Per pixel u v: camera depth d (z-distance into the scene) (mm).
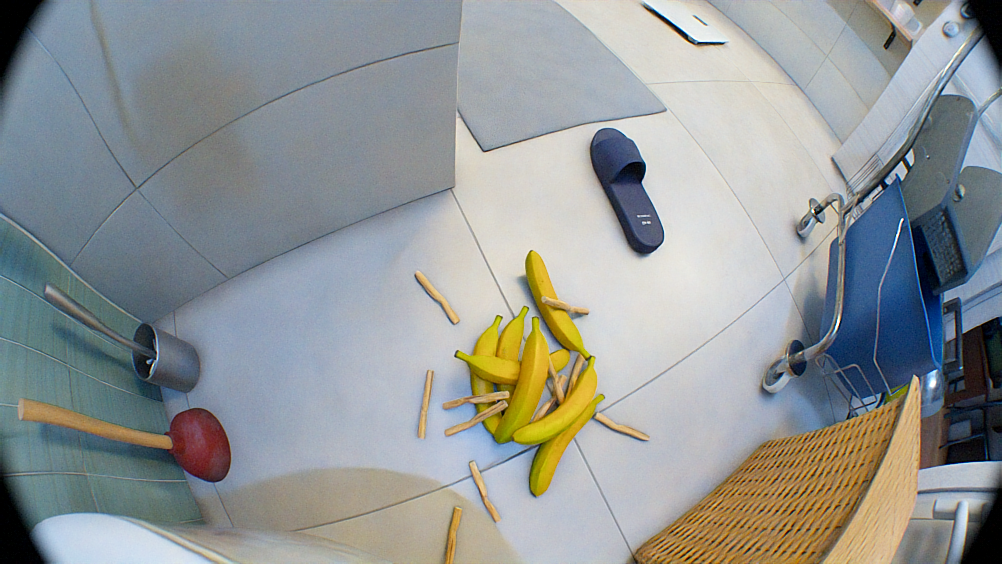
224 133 304
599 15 986
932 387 314
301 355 509
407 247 595
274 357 500
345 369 512
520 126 713
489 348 520
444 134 512
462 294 577
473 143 691
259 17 211
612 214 665
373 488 451
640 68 877
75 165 124
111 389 258
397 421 494
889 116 517
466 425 484
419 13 309
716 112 857
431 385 511
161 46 145
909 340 254
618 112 771
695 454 514
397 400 505
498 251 611
